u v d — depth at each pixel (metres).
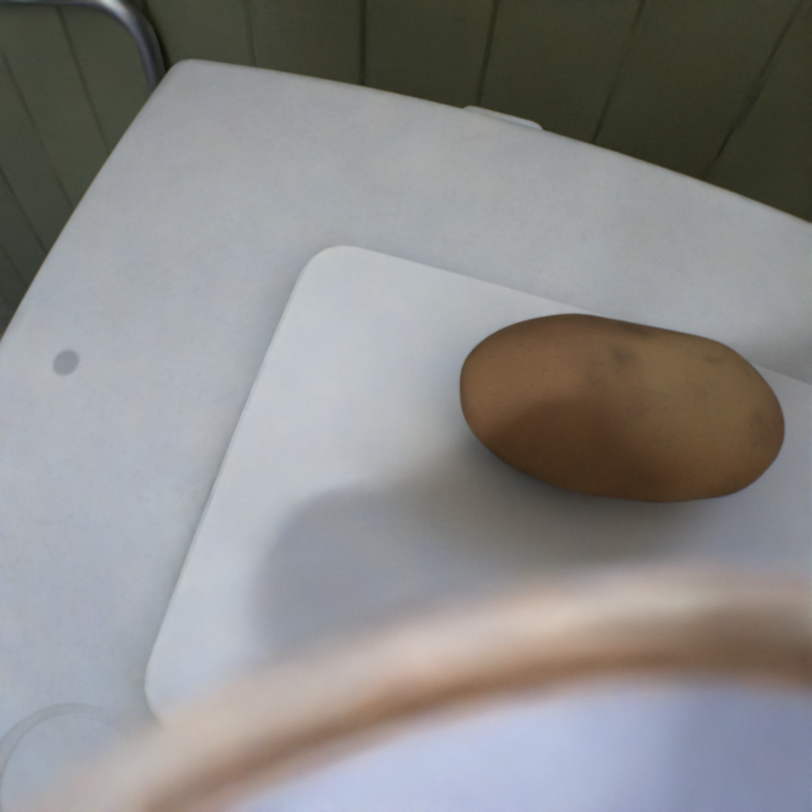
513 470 0.264
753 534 0.256
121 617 0.253
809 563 0.252
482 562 0.250
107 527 0.266
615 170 0.344
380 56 0.490
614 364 0.222
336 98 0.356
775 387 0.281
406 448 0.266
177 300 0.306
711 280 0.320
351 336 0.283
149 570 0.261
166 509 0.270
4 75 0.596
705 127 0.454
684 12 0.378
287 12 0.471
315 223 0.323
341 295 0.290
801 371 0.303
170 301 0.305
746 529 0.257
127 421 0.283
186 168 0.335
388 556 0.250
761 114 0.424
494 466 0.264
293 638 0.238
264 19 0.481
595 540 0.254
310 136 0.345
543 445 0.227
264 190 0.330
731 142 0.458
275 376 0.275
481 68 0.475
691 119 0.453
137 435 0.281
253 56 0.522
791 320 0.314
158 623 0.253
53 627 0.250
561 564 0.251
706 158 0.479
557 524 0.256
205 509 0.256
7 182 0.776
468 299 0.291
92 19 0.511
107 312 0.303
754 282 0.321
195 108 0.352
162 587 0.259
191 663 0.233
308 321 0.285
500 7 0.424
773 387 0.281
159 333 0.299
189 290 0.308
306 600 0.243
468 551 0.252
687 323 0.310
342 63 0.505
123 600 0.256
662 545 0.254
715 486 0.221
